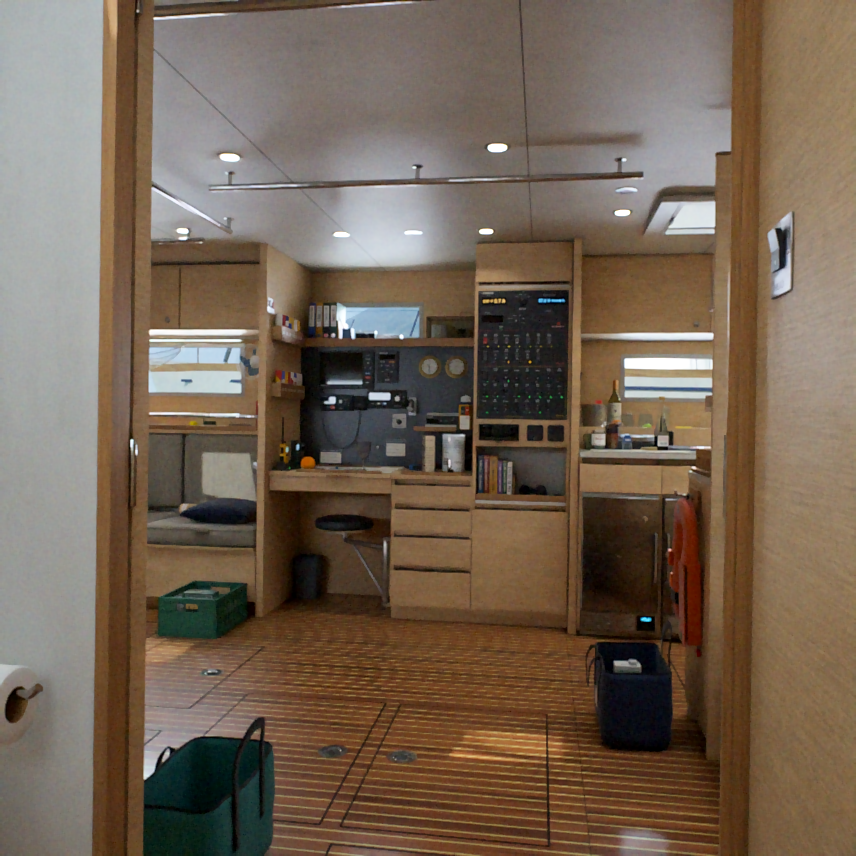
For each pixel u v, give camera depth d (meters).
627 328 4.280
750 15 0.878
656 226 3.518
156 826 1.620
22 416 1.016
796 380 0.738
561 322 3.982
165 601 3.780
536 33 1.855
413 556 4.105
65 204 1.006
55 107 1.008
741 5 0.880
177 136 2.578
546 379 3.991
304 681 3.168
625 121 2.391
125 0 1.011
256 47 1.946
